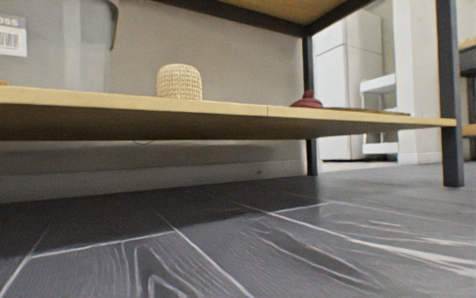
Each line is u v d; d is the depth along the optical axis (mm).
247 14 1103
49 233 425
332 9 1133
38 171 806
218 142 1112
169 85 403
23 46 431
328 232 377
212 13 1023
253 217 482
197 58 1075
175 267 277
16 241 388
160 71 415
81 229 442
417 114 1913
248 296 216
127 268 279
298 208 549
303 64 1283
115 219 506
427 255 283
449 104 759
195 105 359
